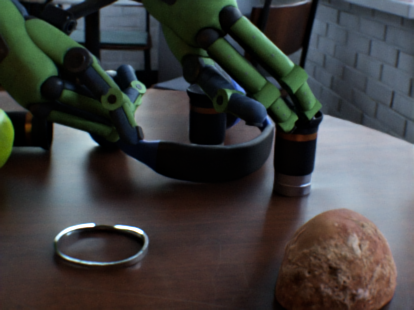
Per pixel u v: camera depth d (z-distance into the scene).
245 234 0.428
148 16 3.024
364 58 2.362
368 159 0.589
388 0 1.698
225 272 0.378
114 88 0.431
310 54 2.951
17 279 0.360
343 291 0.331
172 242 0.412
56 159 0.552
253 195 0.494
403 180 0.541
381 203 0.490
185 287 0.360
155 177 0.521
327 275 0.333
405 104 2.052
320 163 0.573
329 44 2.715
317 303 0.332
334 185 0.522
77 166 0.538
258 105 0.389
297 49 1.986
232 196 0.490
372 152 0.610
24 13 0.460
